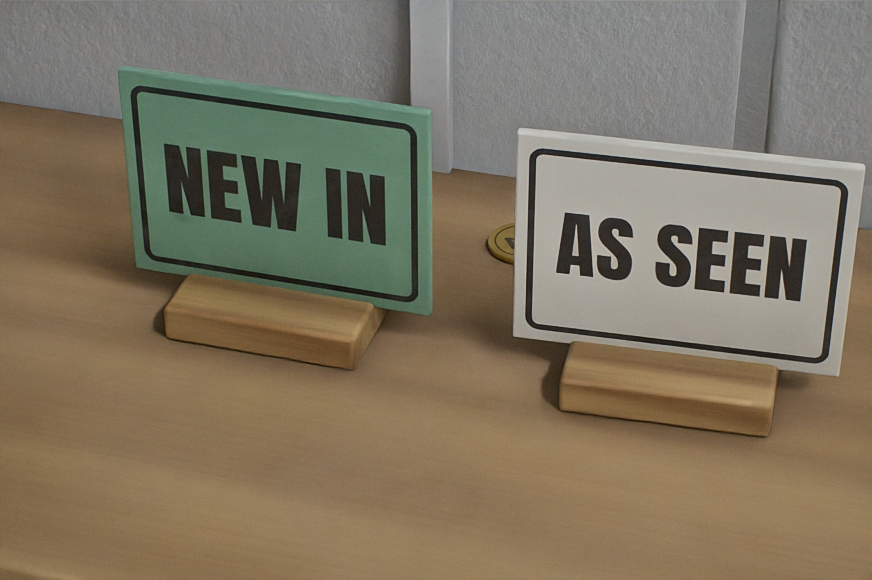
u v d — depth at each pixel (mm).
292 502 675
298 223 735
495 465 690
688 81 804
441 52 817
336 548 656
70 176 844
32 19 875
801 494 677
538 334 726
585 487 681
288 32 843
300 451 696
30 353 743
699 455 694
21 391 724
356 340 729
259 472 687
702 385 703
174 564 650
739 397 697
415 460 692
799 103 794
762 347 709
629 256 701
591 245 702
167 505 674
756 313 703
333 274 742
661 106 813
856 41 775
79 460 693
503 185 838
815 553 653
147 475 686
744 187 678
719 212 685
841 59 780
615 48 806
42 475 686
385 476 685
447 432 705
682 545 657
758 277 695
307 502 675
